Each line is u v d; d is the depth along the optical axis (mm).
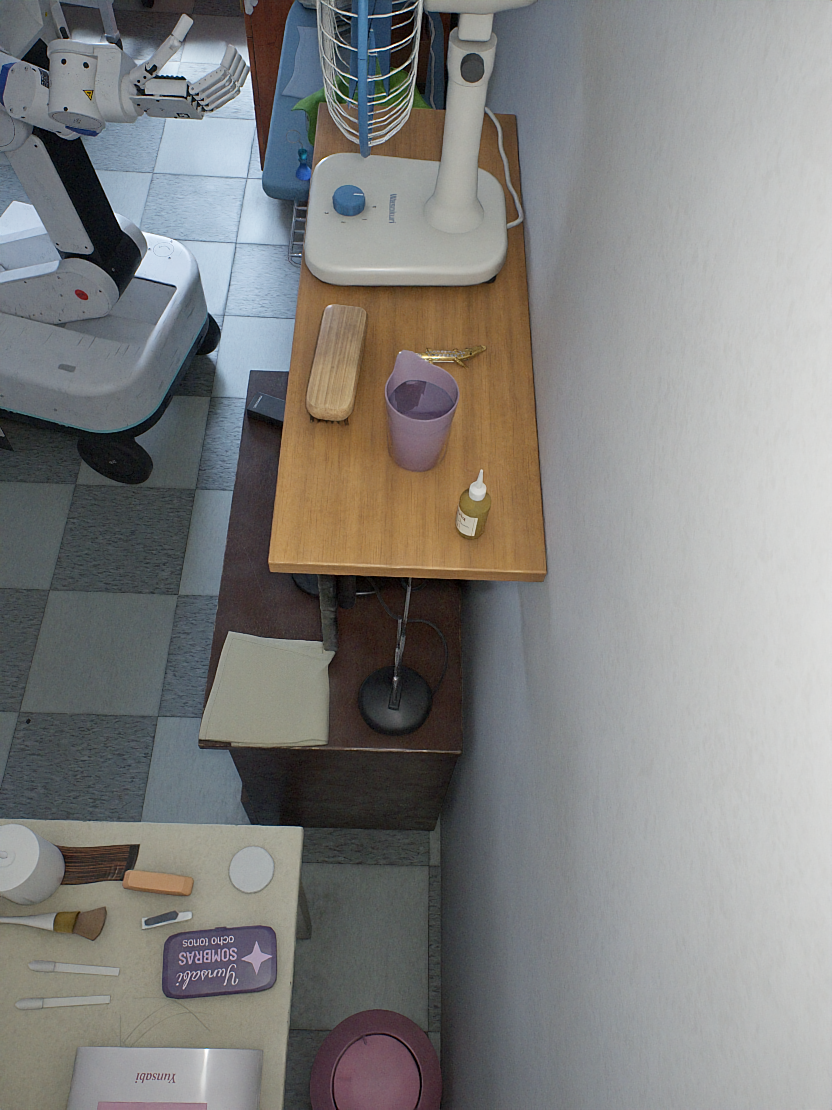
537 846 798
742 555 373
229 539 1436
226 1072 930
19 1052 999
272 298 2605
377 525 809
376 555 794
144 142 2923
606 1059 548
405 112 759
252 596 1387
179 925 1073
